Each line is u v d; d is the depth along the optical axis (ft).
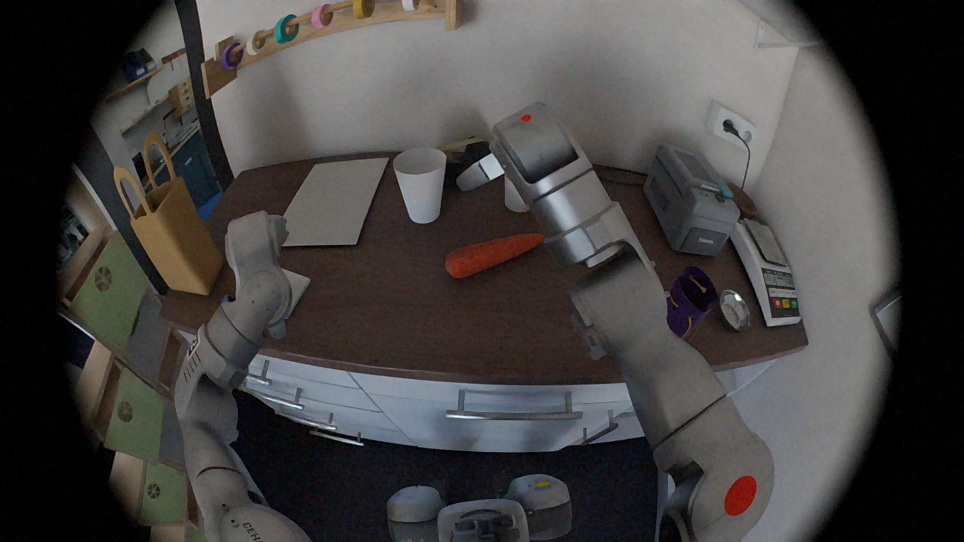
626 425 3.468
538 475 1.816
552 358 1.273
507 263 1.568
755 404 1.850
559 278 1.524
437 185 1.530
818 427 0.828
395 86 1.795
